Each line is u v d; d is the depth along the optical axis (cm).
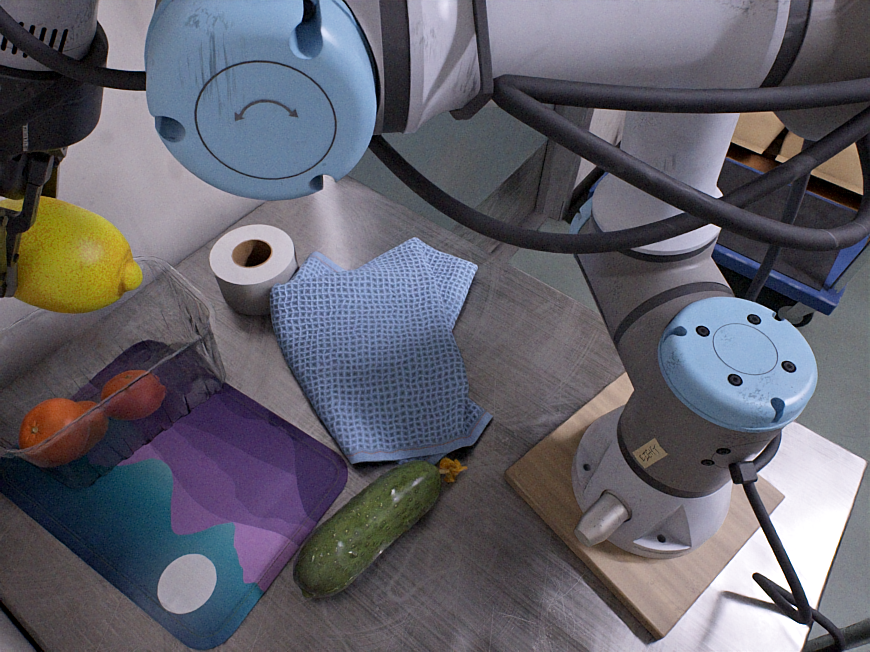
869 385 157.3
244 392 59.3
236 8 14.5
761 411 34.4
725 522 51.3
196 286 67.2
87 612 47.2
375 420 56.6
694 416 36.7
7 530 50.7
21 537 50.4
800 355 36.6
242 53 15.0
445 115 119.9
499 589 49.0
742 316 38.3
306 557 45.8
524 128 154.5
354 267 69.5
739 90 19.1
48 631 46.3
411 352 59.4
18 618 46.9
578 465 51.7
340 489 53.5
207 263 69.2
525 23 18.5
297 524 51.5
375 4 16.9
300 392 59.5
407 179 24.6
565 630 47.3
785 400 34.7
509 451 56.3
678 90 18.9
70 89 27.0
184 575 48.8
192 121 16.2
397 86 18.2
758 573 47.3
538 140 166.3
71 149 54.4
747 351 36.7
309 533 51.2
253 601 47.8
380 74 17.7
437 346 59.8
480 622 47.5
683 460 40.2
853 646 76.5
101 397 54.2
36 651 46.2
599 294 46.0
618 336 43.8
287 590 48.5
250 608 47.5
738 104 19.1
